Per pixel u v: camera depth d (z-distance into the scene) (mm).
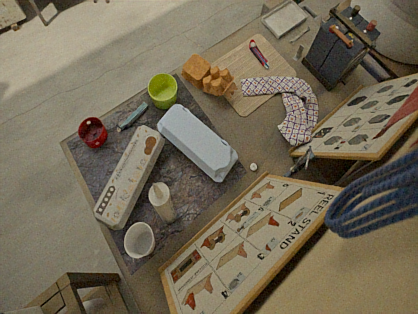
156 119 871
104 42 2046
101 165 795
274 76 963
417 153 230
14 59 1925
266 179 785
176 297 550
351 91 976
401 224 277
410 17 1171
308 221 505
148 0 2264
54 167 1626
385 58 1358
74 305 823
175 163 814
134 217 742
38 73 1891
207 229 729
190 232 737
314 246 480
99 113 1797
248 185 804
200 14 2240
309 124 896
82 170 785
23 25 2058
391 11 1216
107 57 1991
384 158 625
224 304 450
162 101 835
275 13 1106
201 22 2204
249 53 1009
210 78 888
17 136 1690
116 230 725
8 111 1755
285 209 587
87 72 1924
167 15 2208
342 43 842
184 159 822
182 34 2136
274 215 593
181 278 600
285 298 376
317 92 963
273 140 871
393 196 226
